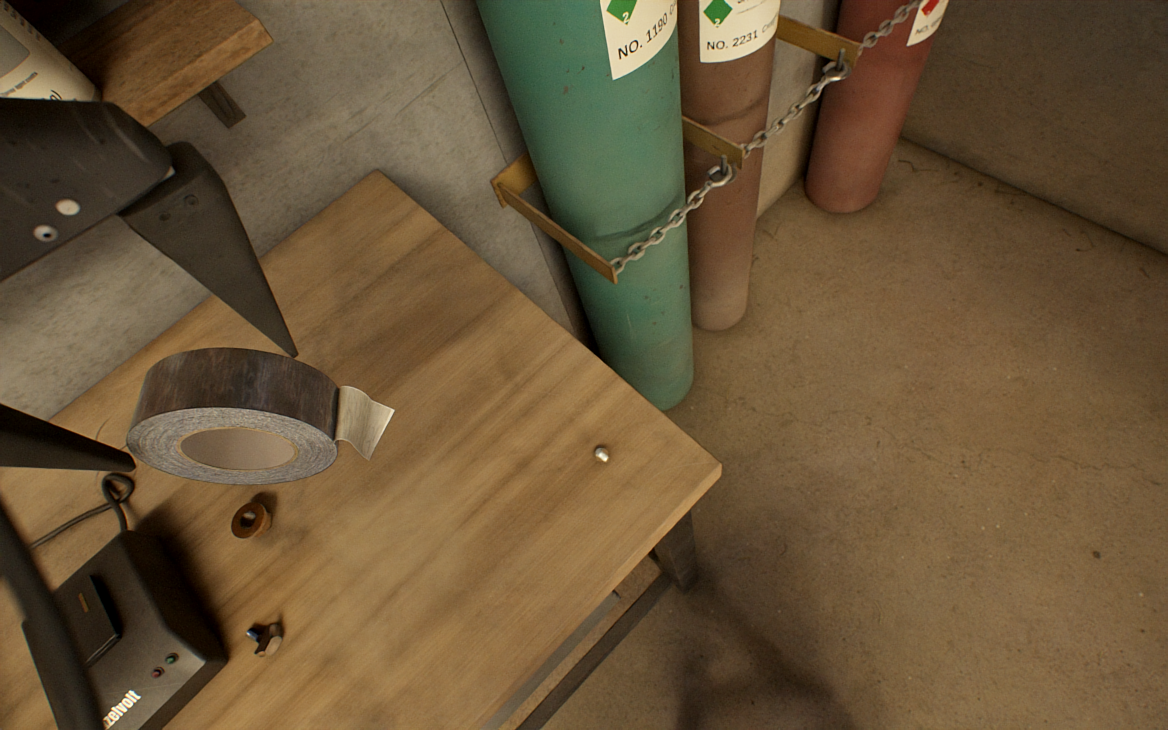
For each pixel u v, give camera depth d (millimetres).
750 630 1244
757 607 1262
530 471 525
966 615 1182
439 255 668
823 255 1637
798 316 1564
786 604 1254
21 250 195
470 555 500
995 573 1206
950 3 1404
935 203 1644
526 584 479
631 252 836
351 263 689
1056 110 1394
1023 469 1286
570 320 1340
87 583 485
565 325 1336
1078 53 1282
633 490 498
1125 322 1390
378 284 665
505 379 574
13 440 247
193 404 286
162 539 565
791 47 1282
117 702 454
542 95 669
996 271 1514
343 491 552
